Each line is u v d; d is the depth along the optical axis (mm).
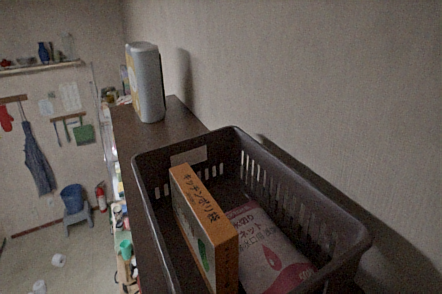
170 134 872
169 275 273
